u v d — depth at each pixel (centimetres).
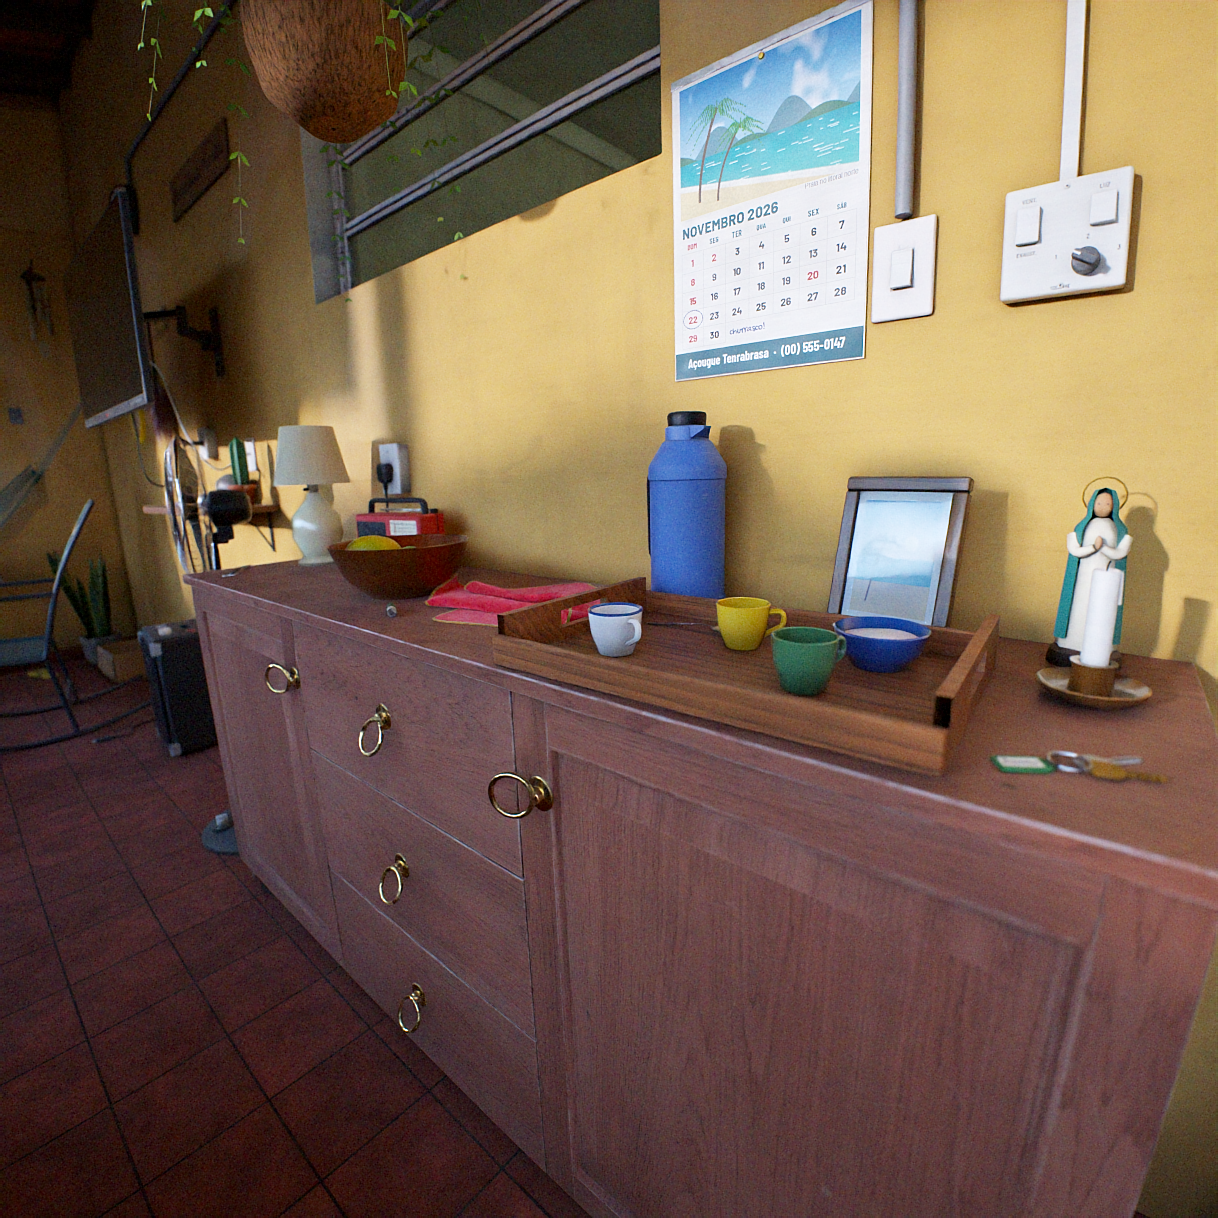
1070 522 68.0
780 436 88.8
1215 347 57.3
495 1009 84.8
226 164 190.2
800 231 81.3
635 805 59.9
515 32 118.1
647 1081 66.0
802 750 46.5
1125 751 44.0
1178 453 60.7
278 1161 92.2
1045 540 69.9
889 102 71.7
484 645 77.3
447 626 87.3
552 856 69.4
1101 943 35.4
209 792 209.1
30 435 343.2
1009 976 39.5
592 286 105.9
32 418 343.0
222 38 181.6
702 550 87.5
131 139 252.4
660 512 88.2
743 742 48.6
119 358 180.2
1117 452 64.1
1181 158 56.1
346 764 102.3
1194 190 56.0
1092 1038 36.5
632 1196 72.0
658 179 93.9
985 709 52.8
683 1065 61.7
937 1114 44.3
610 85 106.5
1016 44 62.6
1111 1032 35.7
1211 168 54.9
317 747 109.4
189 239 224.2
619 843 61.9
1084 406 65.2
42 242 335.2
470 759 76.9
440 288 132.6
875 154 73.9
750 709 49.7
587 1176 78.8
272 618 112.7
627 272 100.7
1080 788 39.3
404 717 86.1
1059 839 35.1
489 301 123.3
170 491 162.1
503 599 93.6
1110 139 59.3
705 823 54.8
